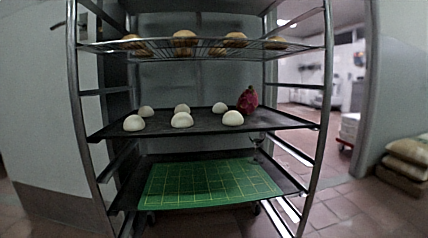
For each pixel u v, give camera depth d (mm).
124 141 839
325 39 386
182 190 536
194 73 821
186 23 762
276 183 563
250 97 561
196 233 826
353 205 905
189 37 348
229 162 733
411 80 1087
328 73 398
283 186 541
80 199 701
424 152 818
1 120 627
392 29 943
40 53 548
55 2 499
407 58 1028
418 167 850
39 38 533
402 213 725
